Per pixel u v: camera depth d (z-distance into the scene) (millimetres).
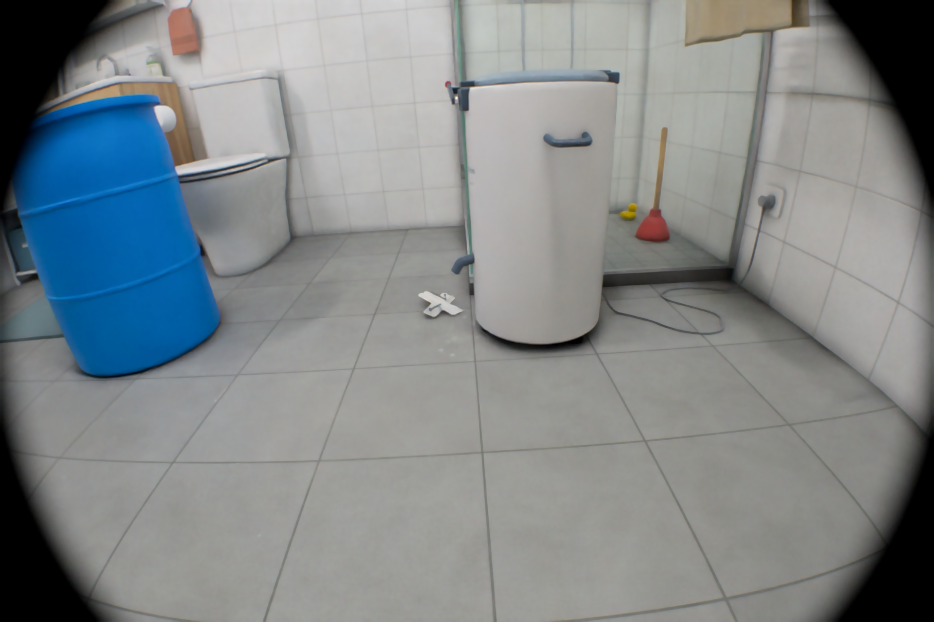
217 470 729
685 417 792
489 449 752
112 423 853
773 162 1105
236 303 1419
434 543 590
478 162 893
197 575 542
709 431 752
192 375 1020
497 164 853
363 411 867
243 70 1793
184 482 702
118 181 880
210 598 512
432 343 1101
